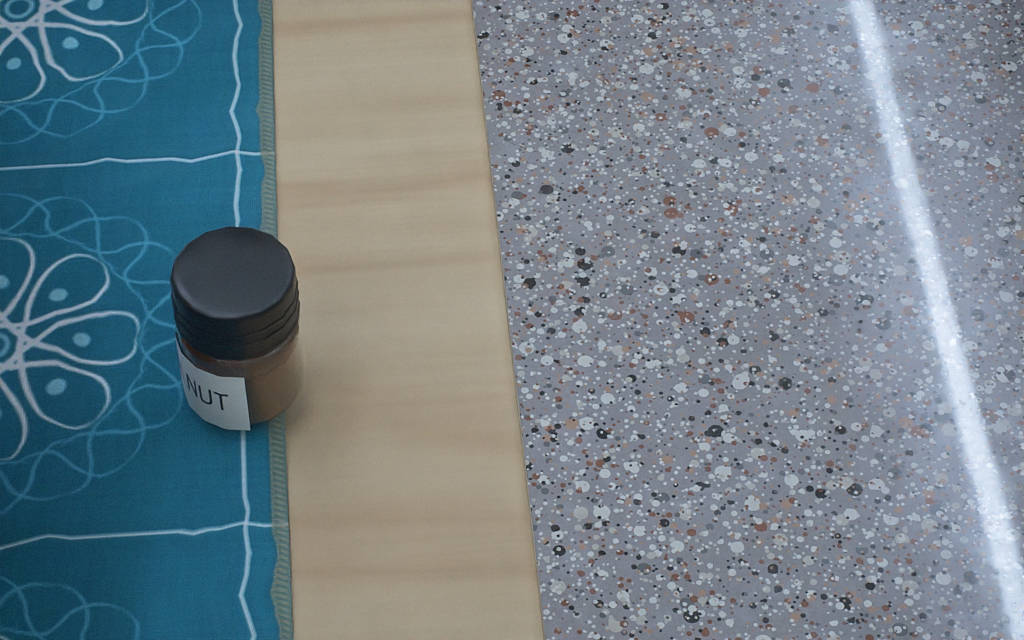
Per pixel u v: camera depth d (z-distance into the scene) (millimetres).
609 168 1770
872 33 1861
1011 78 1830
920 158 1777
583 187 1758
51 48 613
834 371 1649
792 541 1560
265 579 511
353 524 521
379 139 594
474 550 517
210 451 532
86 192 581
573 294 1693
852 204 1747
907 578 1542
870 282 1700
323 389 544
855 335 1670
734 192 1755
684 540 1561
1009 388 1640
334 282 565
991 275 1704
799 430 1617
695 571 1545
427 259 569
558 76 1831
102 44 614
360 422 538
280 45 615
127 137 593
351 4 625
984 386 1641
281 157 590
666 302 1688
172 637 502
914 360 1655
